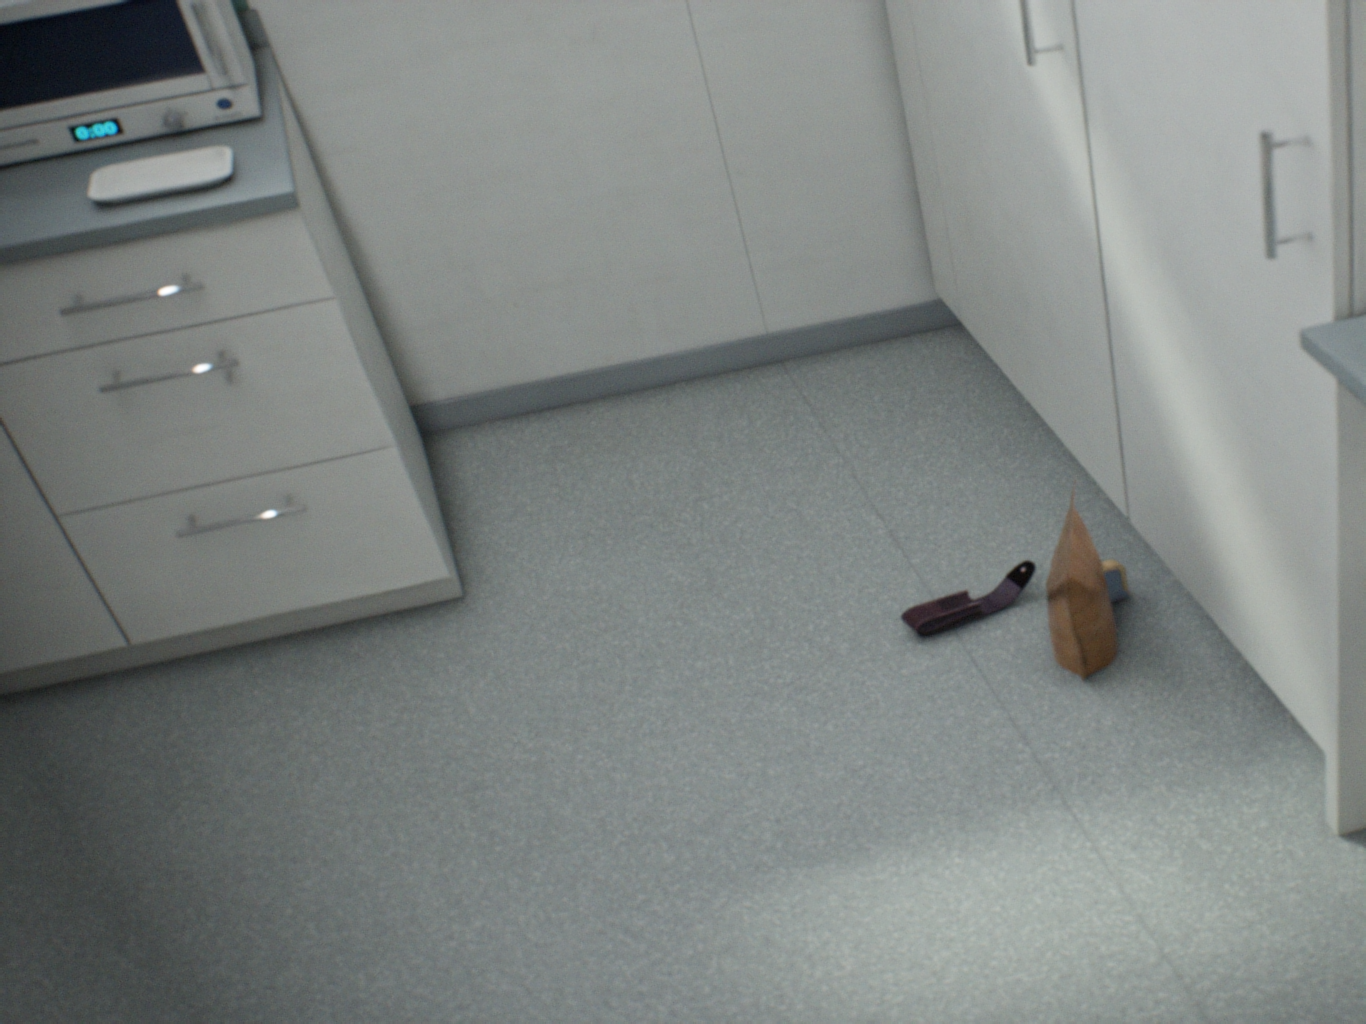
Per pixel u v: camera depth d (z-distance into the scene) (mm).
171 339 2529
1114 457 2839
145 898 2456
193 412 2602
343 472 2728
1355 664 2204
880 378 3484
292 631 2946
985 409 3362
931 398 3409
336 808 2588
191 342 2540
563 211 3271
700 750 2640
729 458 3291
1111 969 2236
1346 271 1909
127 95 2579
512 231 3266
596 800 2566
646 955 2313
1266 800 2464
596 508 3189
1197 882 2348
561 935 2352
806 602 2918
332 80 3017
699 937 2333
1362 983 2183
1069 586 2558
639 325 3448
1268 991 2185
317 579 2824
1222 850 2393
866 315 3565
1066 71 2451
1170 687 2677
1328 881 2330
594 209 3286
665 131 3237
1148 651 2750
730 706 2718
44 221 2420
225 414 2618
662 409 3452
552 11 3055
